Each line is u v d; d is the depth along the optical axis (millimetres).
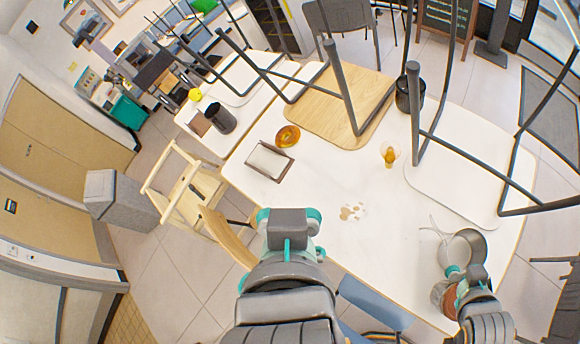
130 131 2833
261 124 927
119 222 1622
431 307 483
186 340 1414
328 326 93
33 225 1101
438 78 1524
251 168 858
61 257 1238
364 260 603
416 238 573
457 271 319
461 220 538
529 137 1065
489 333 141
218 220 887
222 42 2949
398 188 645
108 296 1659
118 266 1937
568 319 236
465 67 1465
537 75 1126
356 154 733
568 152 839
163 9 2309
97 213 1390
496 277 432
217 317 1420
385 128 731
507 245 449
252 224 1097
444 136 633
